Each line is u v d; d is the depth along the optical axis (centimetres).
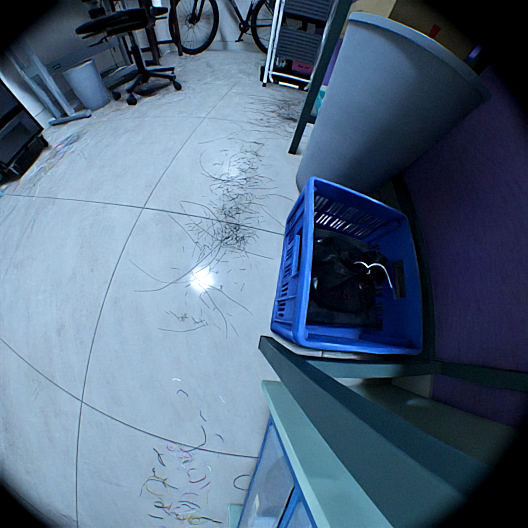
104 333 31.3
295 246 29.4
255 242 41.0
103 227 39.4
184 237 40.1
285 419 17.4
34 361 25.8
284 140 56.2
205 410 28.6
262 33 105.6
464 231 21.8
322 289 29.4
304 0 29.9
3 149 30.5
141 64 54.1
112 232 39.2
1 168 34.3
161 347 32.0
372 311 31.1
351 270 29.5
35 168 47.1
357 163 26.6
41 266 34.1
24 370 24.3
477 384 13.1
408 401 20.9
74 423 23.0
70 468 18.0
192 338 33.2
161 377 30.0
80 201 41.8
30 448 16.8
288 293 29.0
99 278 35.1
